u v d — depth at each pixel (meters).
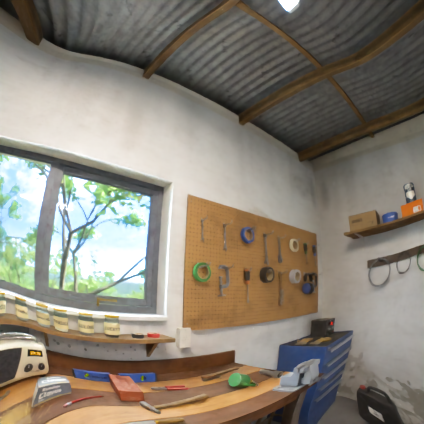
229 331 1.566
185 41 1.377
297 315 2.035
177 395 0.865
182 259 1.464
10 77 0.902
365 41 1.119
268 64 1.589
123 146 1.362
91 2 0.948
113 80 1.380
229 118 2.015
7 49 0.923
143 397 0.726
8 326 0.728
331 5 0.966
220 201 1.749
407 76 1.312
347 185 2.441
